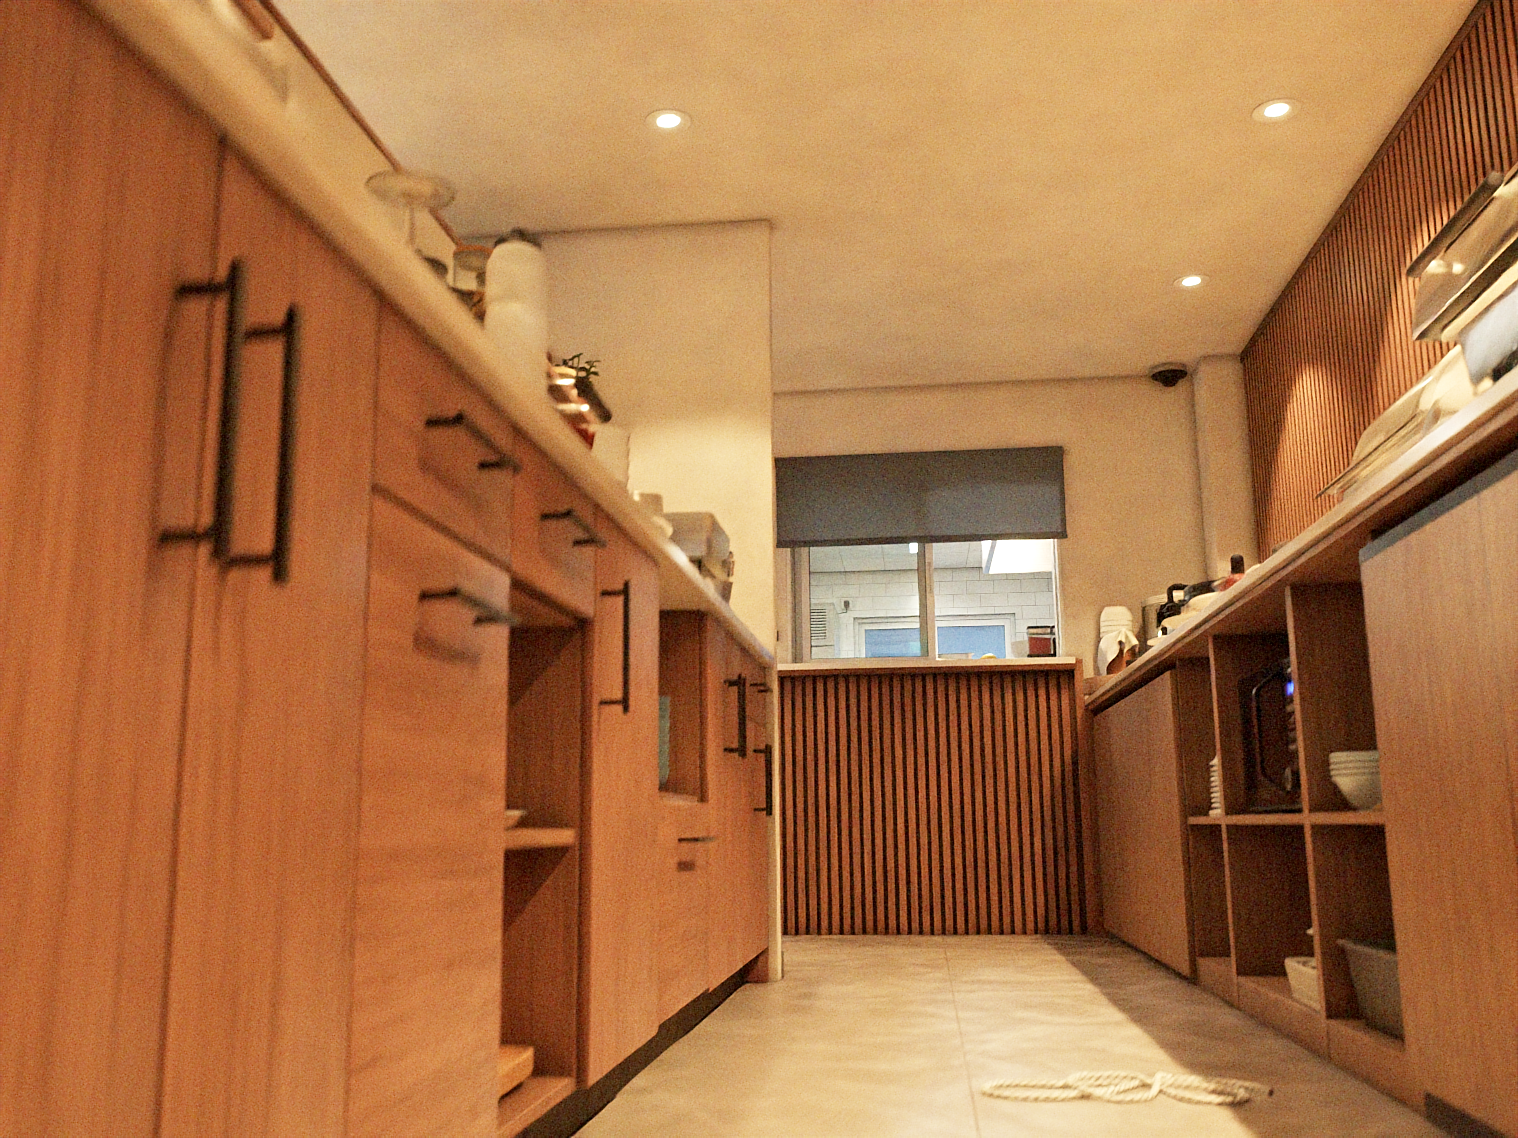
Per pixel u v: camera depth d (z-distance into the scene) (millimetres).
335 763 1010
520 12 3075
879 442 5700
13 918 648
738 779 3234
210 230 853
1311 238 4311
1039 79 3373
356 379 1071
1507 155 2954
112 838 729
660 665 2827
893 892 5307
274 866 910
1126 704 4451
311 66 2521
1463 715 1698
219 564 784
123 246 757
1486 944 1651
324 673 996
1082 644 5451
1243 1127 1900
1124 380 5624
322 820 985
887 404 5725
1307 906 3089
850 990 3523
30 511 670
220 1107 831
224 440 789
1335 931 2421
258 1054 880
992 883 5269
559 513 1590
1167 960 3844
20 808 656
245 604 882
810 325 5016
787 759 5448
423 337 1224
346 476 1046
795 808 5425
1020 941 4937
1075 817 5292
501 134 3614
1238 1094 2112
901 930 5277
